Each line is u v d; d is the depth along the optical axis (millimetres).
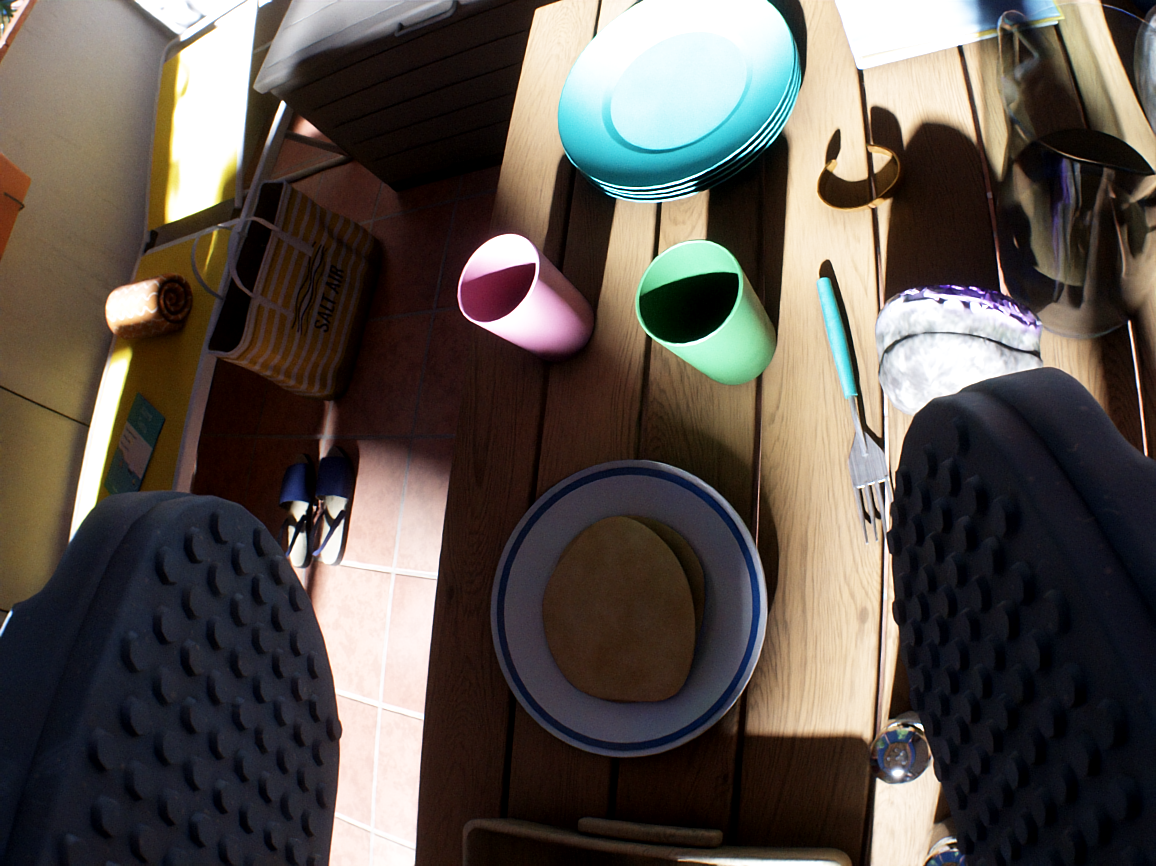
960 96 558
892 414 488
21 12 1598
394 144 1796
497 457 610
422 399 1670
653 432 560
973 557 51
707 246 494
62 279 1780
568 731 471
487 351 659
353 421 1741
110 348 1869
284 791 53
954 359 384
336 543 1590
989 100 546
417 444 1625
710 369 512
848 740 410
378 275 1902
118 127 1988
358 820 1294
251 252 1685
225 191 1802
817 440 504
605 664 479
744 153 583
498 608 532
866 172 570
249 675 54
